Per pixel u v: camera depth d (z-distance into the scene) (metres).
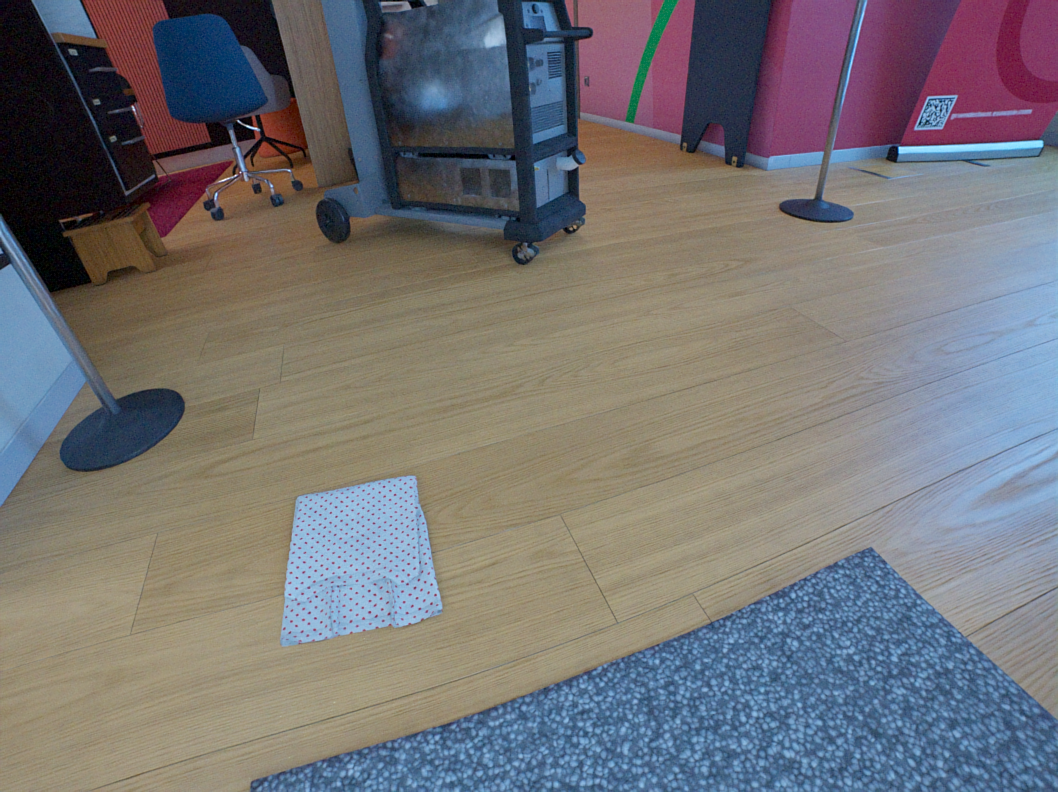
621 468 0.893
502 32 1.292
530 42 1.262
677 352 1.174
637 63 3.350
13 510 0.922
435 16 1.385
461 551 0.780
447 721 0.575
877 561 0.677
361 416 1.080
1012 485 0.760
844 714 0.525
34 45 1.518
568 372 1.145
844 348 1.132
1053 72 2.295
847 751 0.495
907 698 0.529
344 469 0.951
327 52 2.590
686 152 2.971
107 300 1.843
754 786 0.482
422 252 1.850
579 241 1.806
